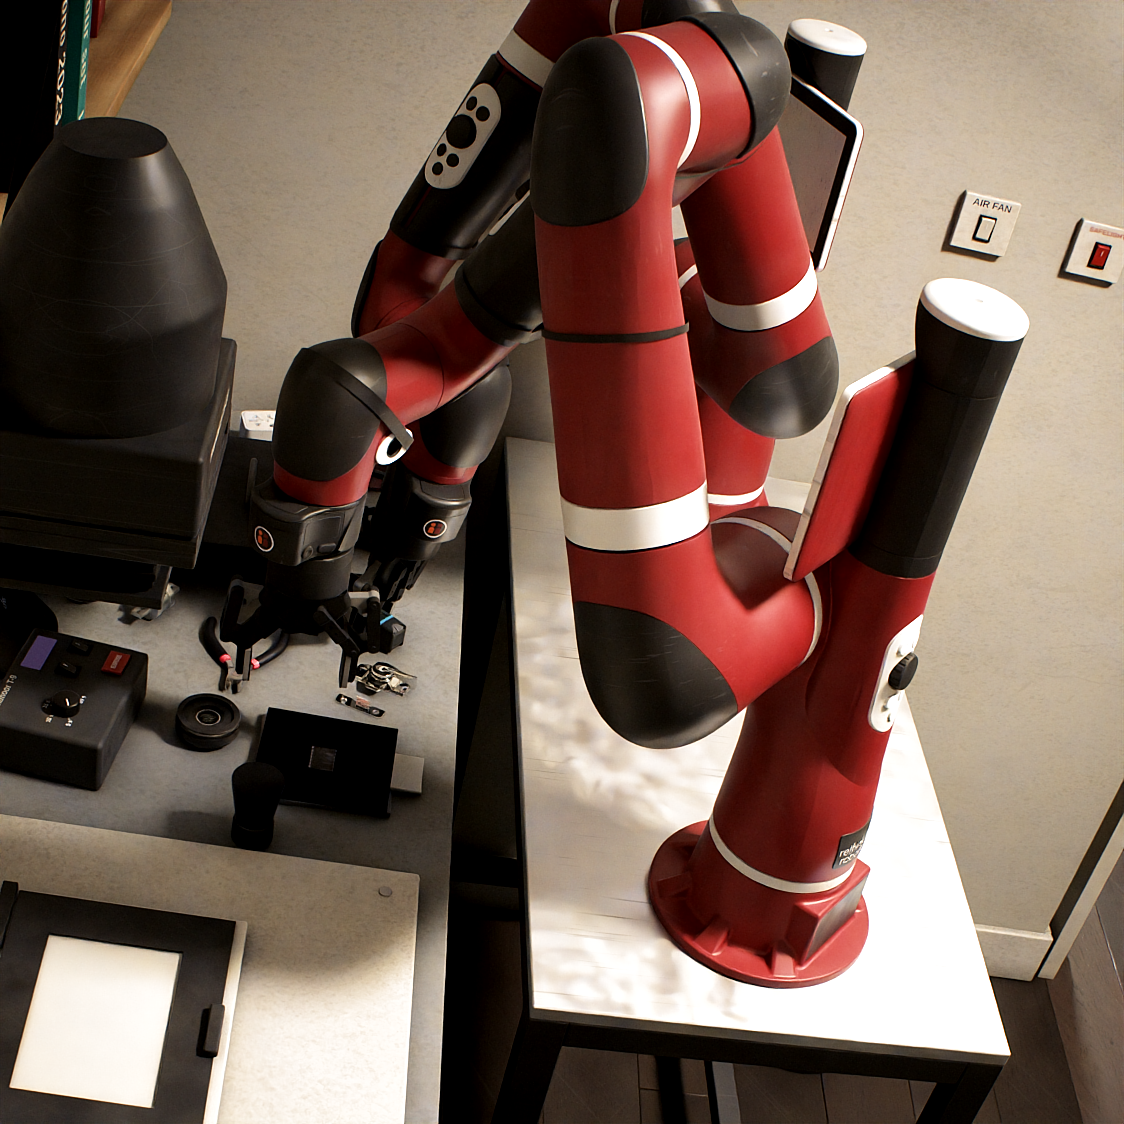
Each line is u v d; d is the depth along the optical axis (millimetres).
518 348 2173
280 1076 1418
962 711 2524
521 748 1763
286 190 2042
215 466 1082
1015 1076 2708
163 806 1654
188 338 976
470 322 1501
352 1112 1405
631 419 1215
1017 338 1239
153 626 1849
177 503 1011
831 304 2120
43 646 1707
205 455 1001
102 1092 1361
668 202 1167
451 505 1704
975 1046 1566
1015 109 1943
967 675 2482
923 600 1396
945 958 1644
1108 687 2487
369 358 1469
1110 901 3055
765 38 1226
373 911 1570
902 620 1395
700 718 1331
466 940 2726
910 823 1781
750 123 1233
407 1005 1497
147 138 947
